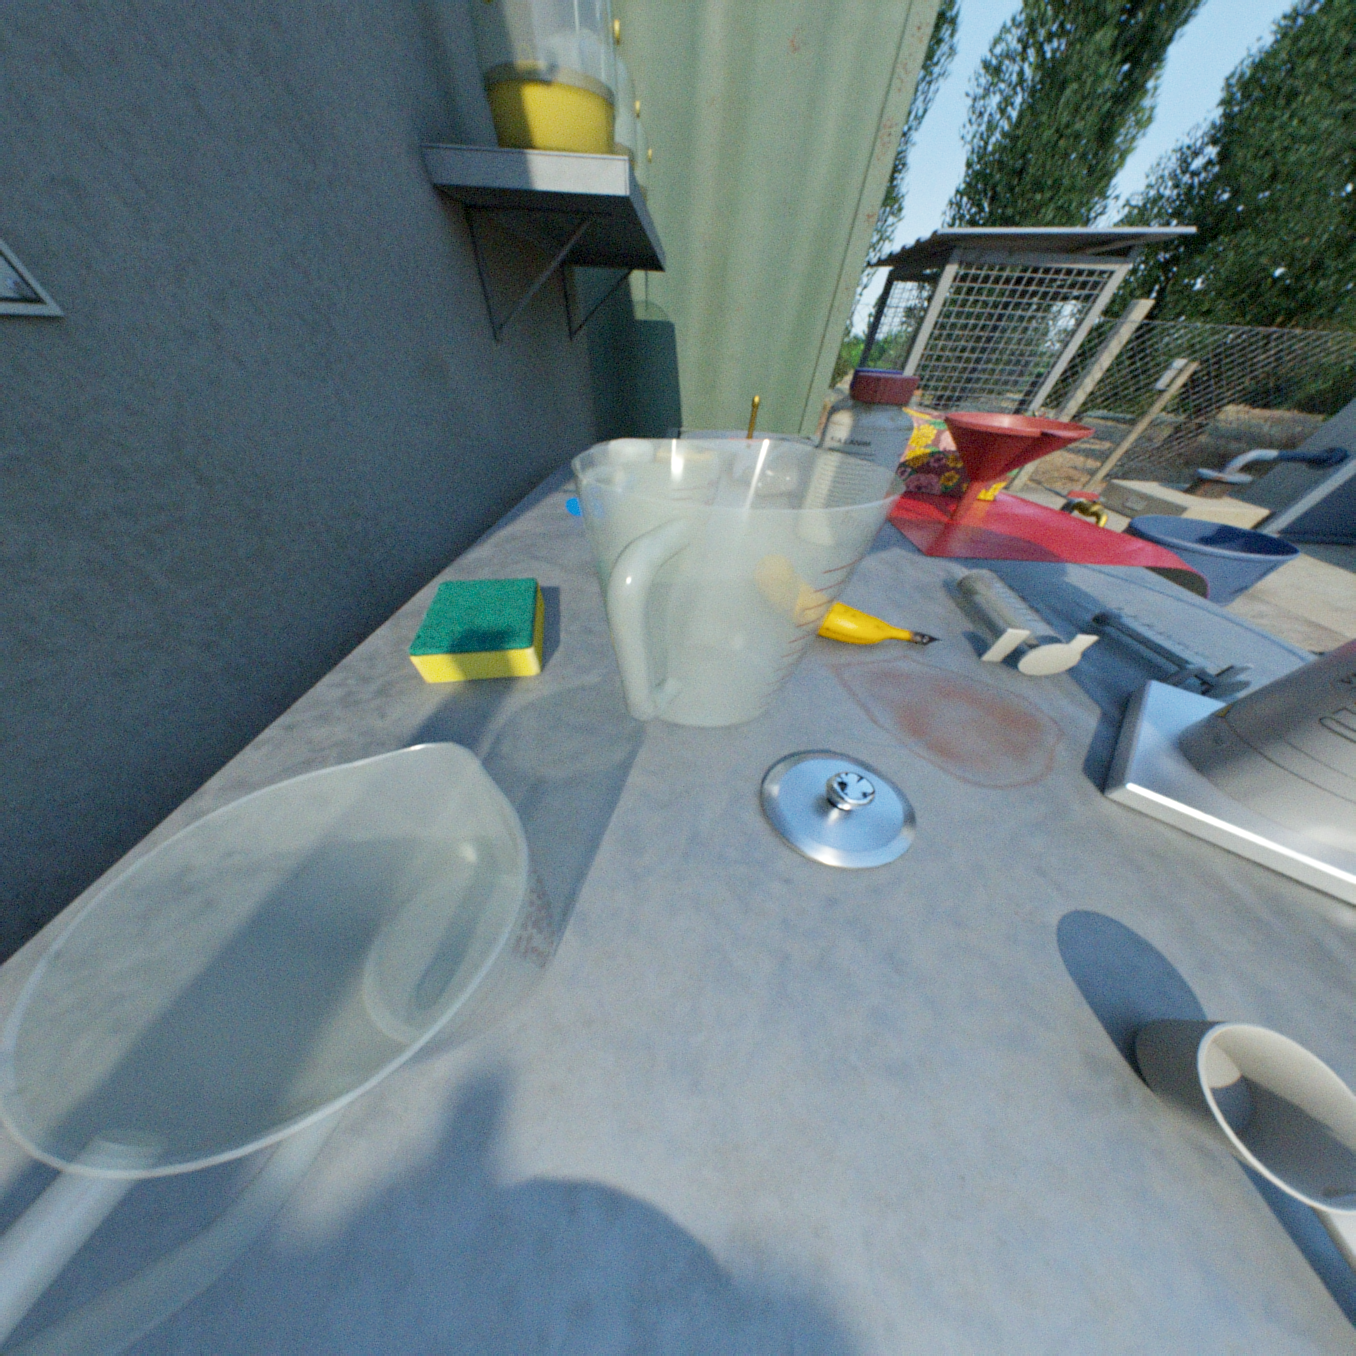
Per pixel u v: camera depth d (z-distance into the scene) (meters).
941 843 0.188
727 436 1.157
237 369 0.272
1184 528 1.456
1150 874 0.181
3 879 0.191
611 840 0.182
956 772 0.220
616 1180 0.109
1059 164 3.554
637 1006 0.137
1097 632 0.342
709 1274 0.098
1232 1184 0.113
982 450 0.458
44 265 0.189
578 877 0.169
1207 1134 0.112
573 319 0.981
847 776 0.185
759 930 0.156
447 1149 0.111
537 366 0.782
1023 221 3.918
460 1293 0.095
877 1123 0.119
